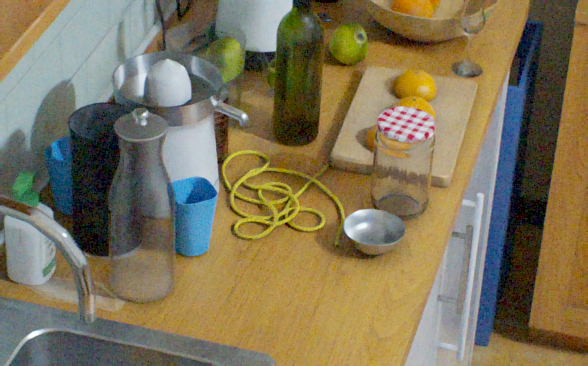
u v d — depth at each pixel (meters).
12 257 2.312
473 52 2.931
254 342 2.250
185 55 2.482
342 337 2.266
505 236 3.608
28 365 2.252
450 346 2.893
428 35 2.884
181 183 2.388
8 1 1.864
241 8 2.807
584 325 3.579
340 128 2.706
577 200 3.419
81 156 2.303
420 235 2.470
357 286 2.361
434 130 2.435
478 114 2.759
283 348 2.242
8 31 1.808
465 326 2.858
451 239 2.778
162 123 2.206
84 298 1.956
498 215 3.497
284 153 2.638
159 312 2.295
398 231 2.440
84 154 2.297
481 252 3.373
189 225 2.360
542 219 4.061
